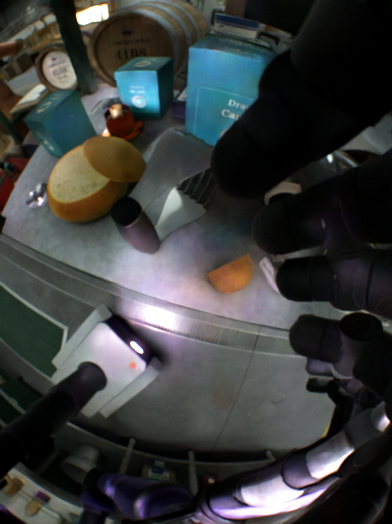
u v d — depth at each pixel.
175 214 0.239
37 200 0.218
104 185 0.190
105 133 0.257
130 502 0.085
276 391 1.089
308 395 1.085
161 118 0.278
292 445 0.948
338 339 0.061
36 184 0.236
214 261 0.234
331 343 0.062
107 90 0.301
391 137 2.548
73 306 1.106
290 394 1.085
